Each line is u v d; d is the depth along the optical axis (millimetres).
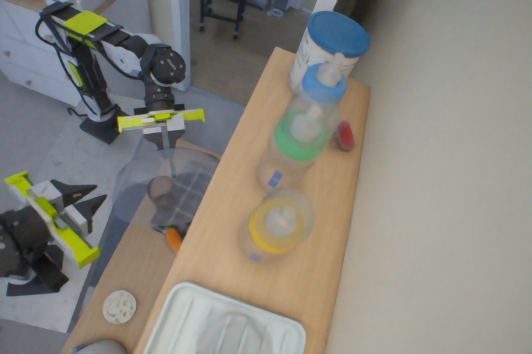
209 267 333
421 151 285
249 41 2617
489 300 151
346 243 386
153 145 1926
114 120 931
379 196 343
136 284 777
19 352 1258
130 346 705
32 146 1734
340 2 1228
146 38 529
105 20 546
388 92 439
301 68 439
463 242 187
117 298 739
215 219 361
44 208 334
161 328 288
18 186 361
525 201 151
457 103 250
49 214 334
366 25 801
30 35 1301
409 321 208
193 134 2031
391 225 290
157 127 557
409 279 228
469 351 149
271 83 488
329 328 330
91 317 714
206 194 373
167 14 1600
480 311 153
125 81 1668
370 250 314
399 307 226
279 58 523
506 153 177
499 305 143
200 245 342
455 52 282
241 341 295
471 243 179
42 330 1322
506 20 217
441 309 182
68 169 868
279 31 2786
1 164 1638
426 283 207
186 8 1573
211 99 2206
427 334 185
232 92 2282
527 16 195
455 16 306
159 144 567
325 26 395
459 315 166
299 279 349
